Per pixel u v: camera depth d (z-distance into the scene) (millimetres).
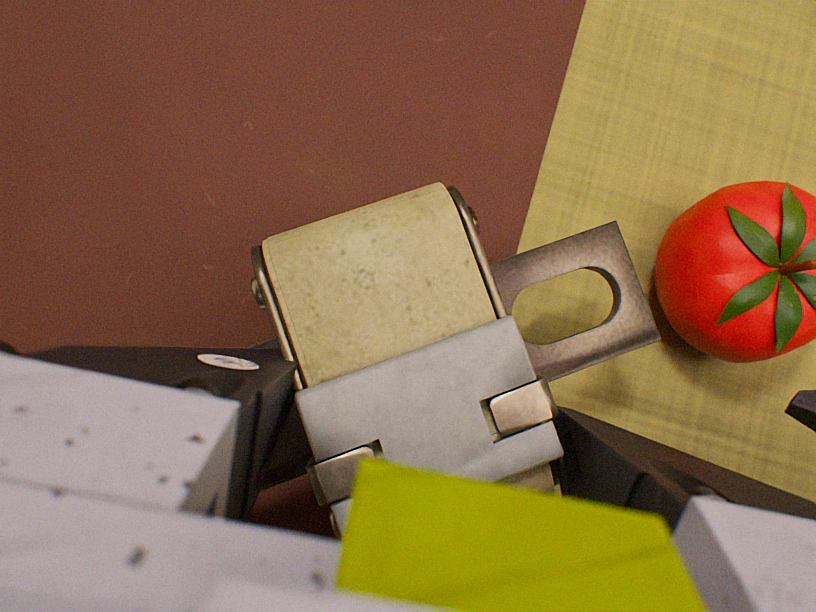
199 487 64
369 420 118
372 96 208
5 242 192
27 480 56
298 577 52
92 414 67
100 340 192
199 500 66
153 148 200
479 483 54
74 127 198
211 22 205
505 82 213
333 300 125
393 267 127
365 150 206
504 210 209
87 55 200
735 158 222
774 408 214
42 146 196
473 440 119
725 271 175
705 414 212
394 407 118
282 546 55
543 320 209
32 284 192
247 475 97
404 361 119
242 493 97
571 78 218
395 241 127
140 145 199
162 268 196
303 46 208
